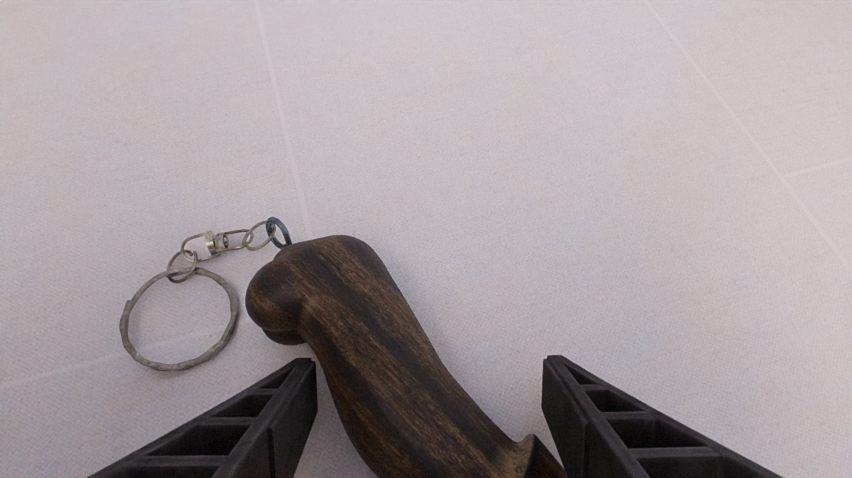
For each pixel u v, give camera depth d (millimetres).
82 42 210
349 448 140
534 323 160
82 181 178
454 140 193
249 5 225
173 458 86
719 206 184
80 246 166
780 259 175
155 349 151
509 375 152
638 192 186
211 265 165
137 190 177
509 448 122
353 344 128
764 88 214
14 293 157
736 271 172
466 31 223
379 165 186
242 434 100
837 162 197
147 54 208
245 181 181
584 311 163
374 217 176
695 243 176
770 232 180
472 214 178
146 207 174
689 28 231
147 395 144
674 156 195
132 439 139
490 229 176
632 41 225
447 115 199
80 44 210
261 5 225
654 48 223
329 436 142
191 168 182
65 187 176
